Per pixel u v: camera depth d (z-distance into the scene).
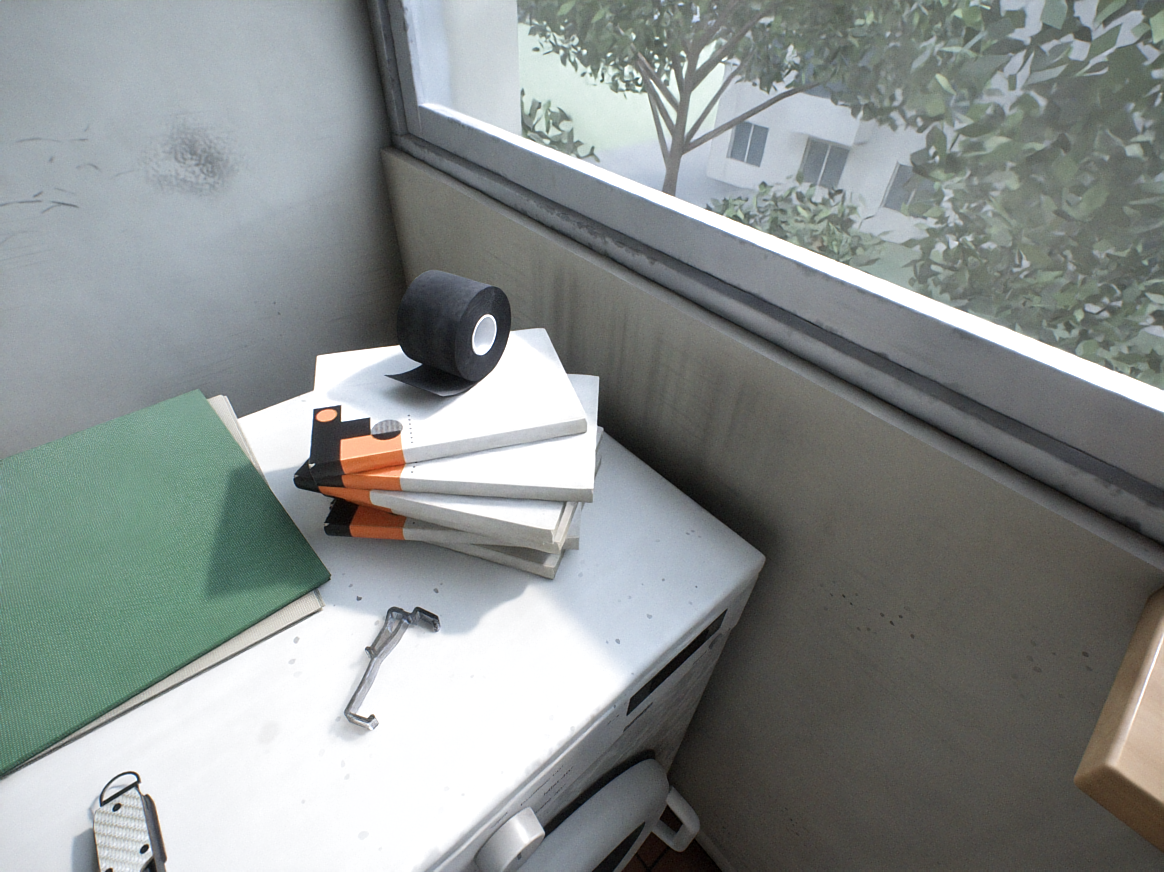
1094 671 0.345
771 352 0.437
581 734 0.380
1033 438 0.341
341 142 0.750
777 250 0.424
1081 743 0.372
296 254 0.789
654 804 0.579
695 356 0.490
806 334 0.421
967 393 0.361
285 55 0.660
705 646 0.507
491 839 0.363
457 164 0.688
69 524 0.459
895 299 0.373
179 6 0.580
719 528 0.500
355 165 0.777
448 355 0.430
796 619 0.540
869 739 0.534
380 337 0.952
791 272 0.419
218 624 0.400
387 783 0.341
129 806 0.313
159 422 0.555
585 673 0.397
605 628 0.423
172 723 0.361
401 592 0.438
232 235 0.724
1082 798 0.389
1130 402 0.300
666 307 0.491
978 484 0.349
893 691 0.483
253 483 0.501
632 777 0.565
